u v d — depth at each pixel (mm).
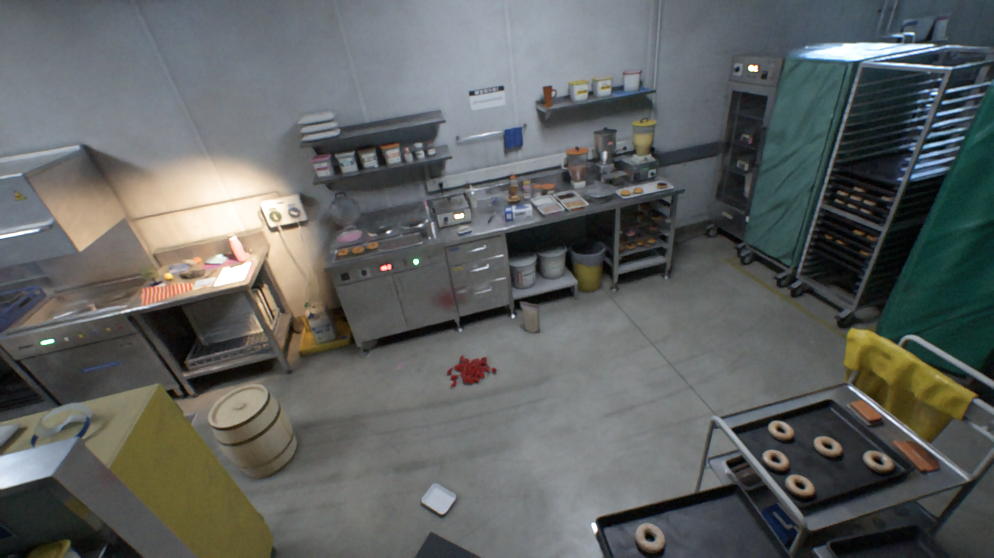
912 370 1644
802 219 3395
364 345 3801
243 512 2116
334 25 3049
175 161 3225
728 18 3703
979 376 1517
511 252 4338
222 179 3364
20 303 3117
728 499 1455
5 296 3195
